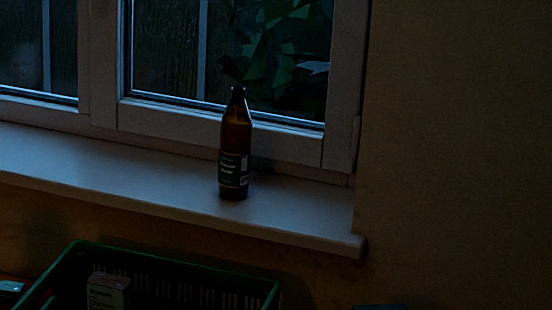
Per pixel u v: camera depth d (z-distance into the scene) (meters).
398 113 1.782
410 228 1.858
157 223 2.017
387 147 1.812
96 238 2.077
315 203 1.992
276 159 2.057
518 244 1.805
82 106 2.173
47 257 2.135
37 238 2.124
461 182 1.795
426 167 1.804
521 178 1.758
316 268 1.948
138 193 1.986
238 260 1.993
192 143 2.101
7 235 2.147
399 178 1.828
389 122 1.794
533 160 1.739
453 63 1.719
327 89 1.974
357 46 1.918
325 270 1.943
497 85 1.710
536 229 1.784
